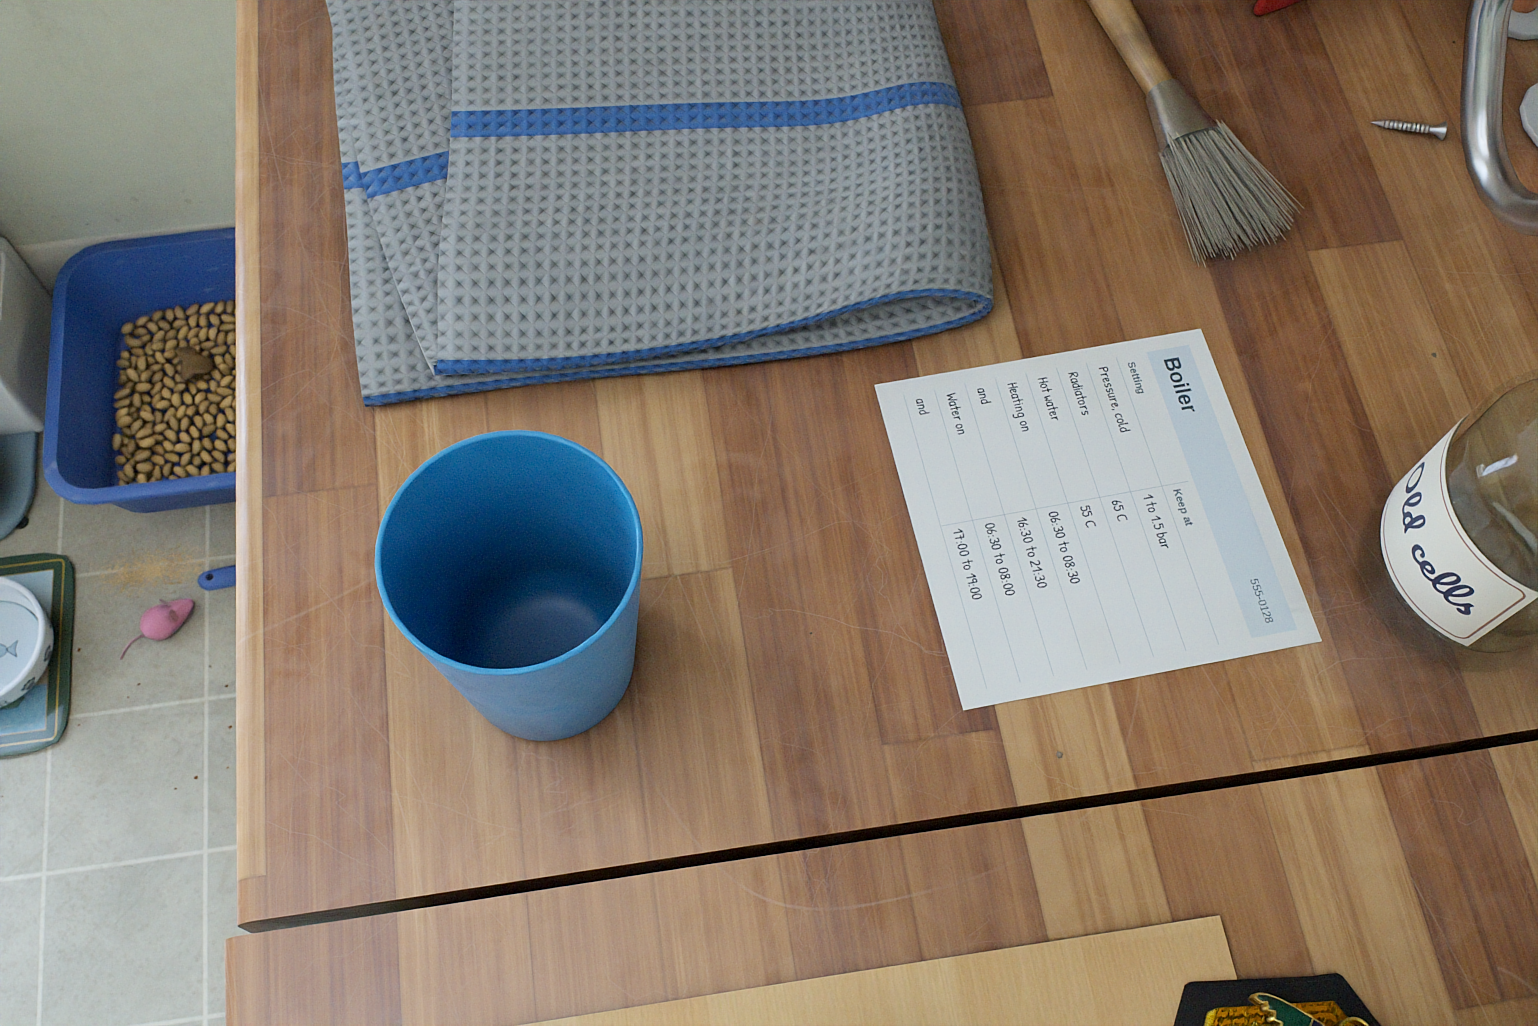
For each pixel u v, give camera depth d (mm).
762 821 468
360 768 472
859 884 461
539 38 579
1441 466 451
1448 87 604
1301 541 515
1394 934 458
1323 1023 443
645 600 499
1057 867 464
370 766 472
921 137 554
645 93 571
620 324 527
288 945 448
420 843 462
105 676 1421
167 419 1527
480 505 441
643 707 483
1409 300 559
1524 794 478
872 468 523
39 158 1395
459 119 560
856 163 554
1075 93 597
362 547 504
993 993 446
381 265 542
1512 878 467
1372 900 463
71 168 1415
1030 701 487
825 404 533
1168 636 498
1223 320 553
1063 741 482
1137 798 492
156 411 1529
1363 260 566
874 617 498
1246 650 497
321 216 562
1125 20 594
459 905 455
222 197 1491
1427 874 467
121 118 1364
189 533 1487
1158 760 480
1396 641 500
